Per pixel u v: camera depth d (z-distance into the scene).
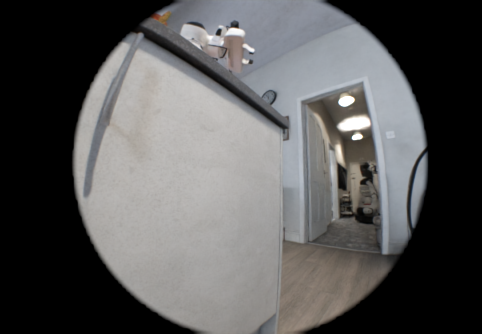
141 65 0.248
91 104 0.186
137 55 0.242
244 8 1.891
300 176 2.069
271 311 0.470
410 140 1.349
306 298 0.776
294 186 2.111
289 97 2.434
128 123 0.230
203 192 0.329
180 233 0.280
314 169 2.288
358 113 4.430
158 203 0.256
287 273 1.097
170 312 0.234
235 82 0.416
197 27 0.510
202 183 0.329
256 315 0.411
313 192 2.194
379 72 1.627
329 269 1.137
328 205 2.998
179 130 0.300
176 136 0.295
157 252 0.243
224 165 0.382
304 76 2.321
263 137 0.533
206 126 0.352
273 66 2.787
